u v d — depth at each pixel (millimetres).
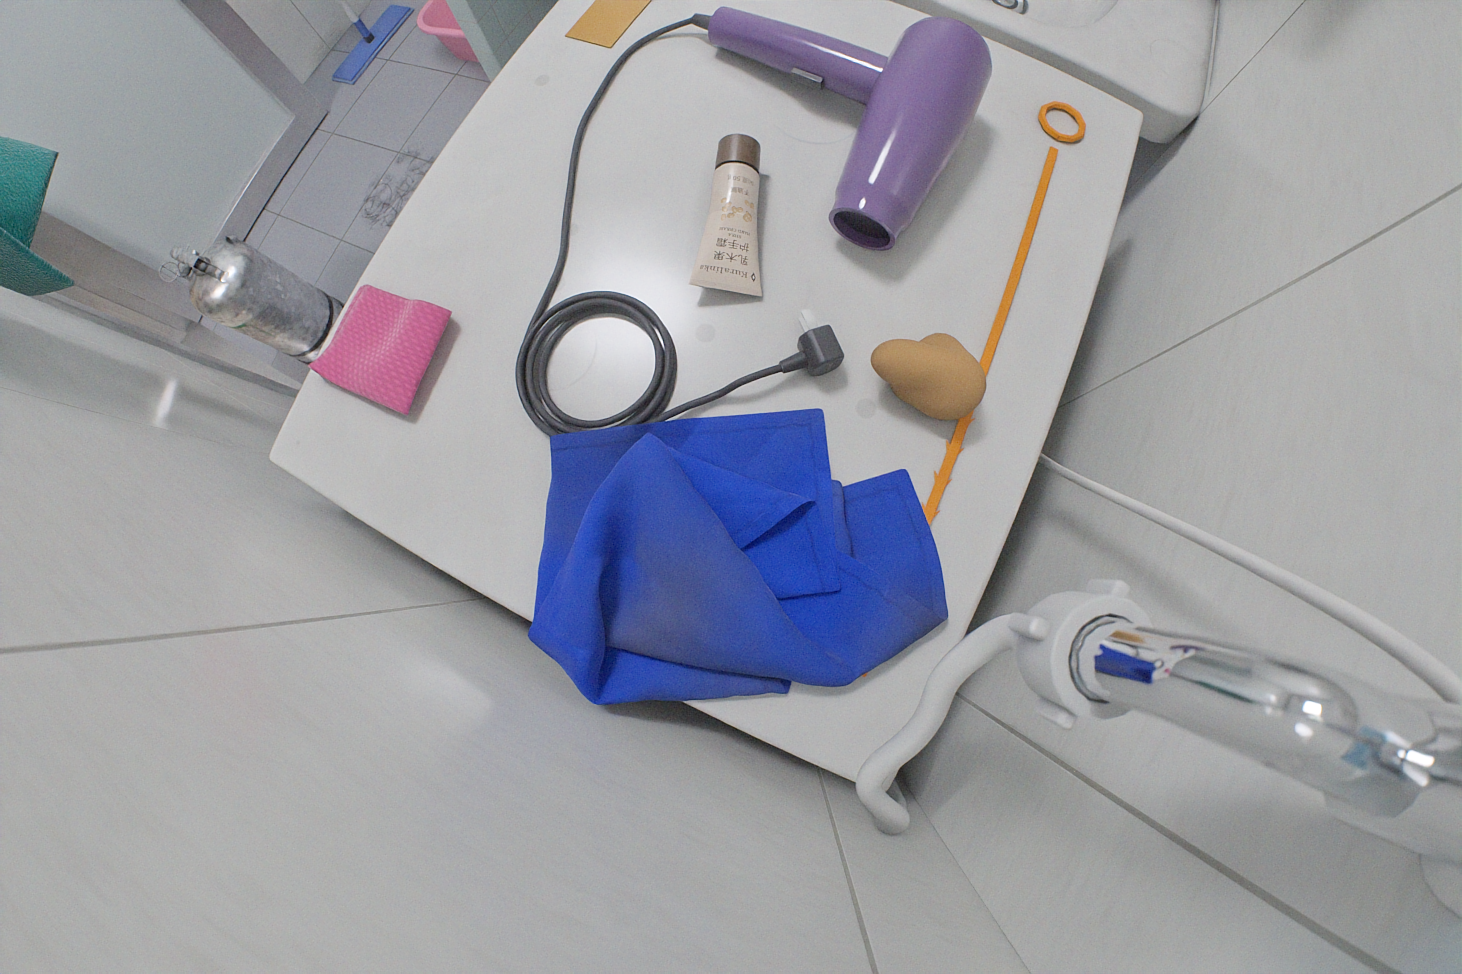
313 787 148
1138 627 130
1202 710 98
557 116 399
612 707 355
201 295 896
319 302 1150
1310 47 260
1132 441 371
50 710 101
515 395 372
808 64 357
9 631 109
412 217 393
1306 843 132
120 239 1016
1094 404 457
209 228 1248
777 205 381
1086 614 147
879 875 276
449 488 366
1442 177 147
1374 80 194
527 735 262
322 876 119
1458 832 55
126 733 116
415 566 428
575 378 371
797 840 281
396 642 282
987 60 323
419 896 132
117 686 129
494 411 371
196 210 1185
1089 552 369
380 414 375
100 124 825
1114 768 246
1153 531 305
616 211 385
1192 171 410
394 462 370
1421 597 128
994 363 362
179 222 1154
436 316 361
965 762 396
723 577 320
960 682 234
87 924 63
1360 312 192
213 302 904
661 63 401
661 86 398
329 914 109
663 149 390
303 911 105
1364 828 81
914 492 352
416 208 394
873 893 253
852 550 345
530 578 357
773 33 357
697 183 385
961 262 371
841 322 369
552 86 403
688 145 390
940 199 377
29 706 96
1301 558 189
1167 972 153
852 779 336
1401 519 146
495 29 1120
